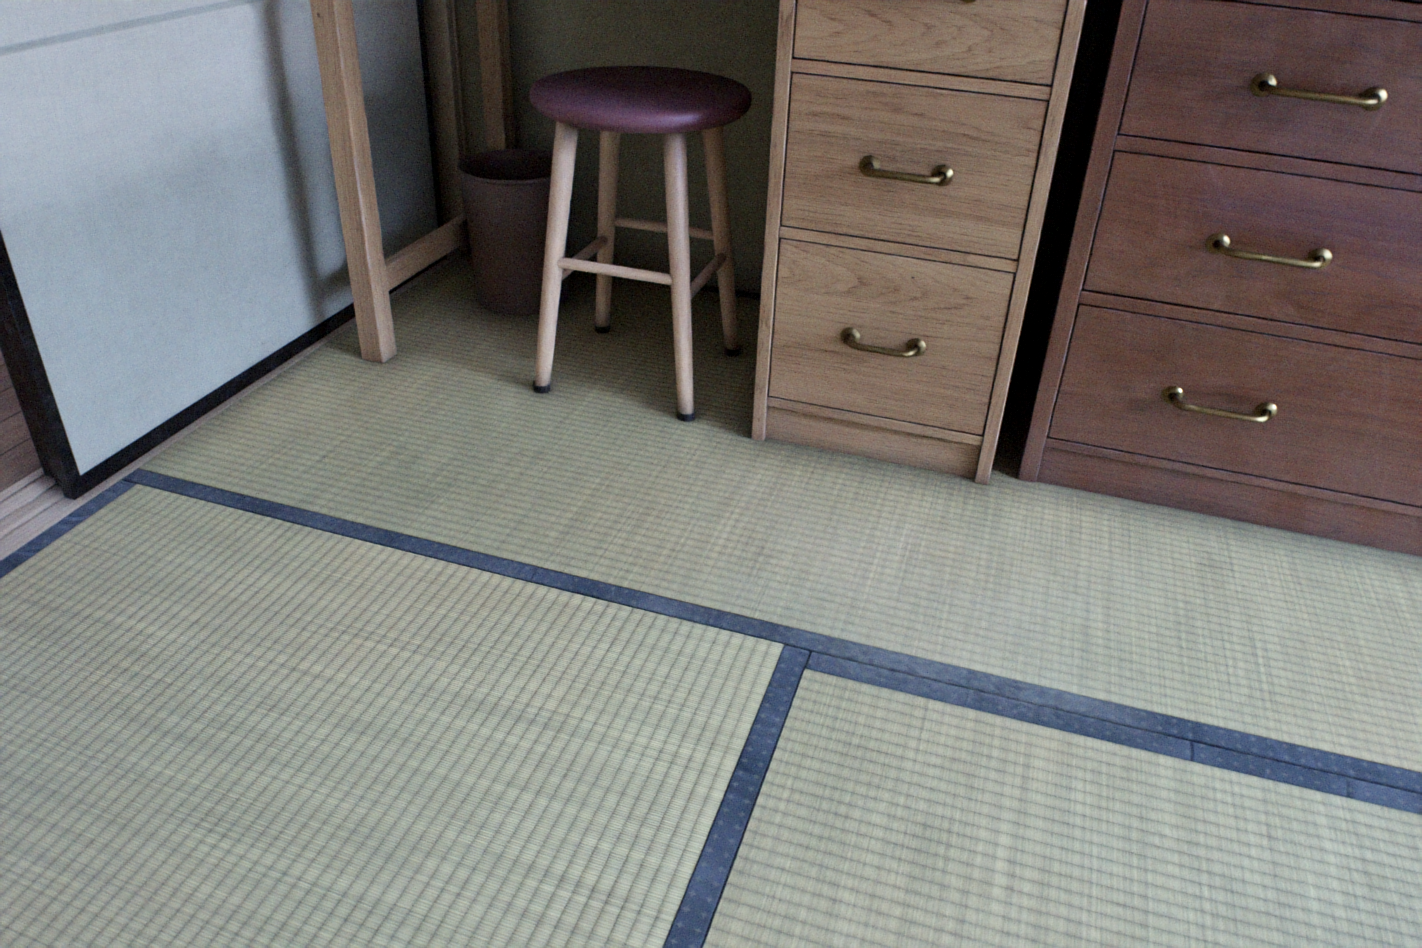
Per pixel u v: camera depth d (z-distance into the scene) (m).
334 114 1.398
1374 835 0.891
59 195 1.149
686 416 1.471
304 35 1.483
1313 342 1.172
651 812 0.891
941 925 0.807
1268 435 1.242
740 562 1.200
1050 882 0.843
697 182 1.821
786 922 0.805
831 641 1.089
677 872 0.840
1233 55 1.053
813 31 1.145
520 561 1.185
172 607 1.091
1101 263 1.203
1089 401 1.292
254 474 1.317
